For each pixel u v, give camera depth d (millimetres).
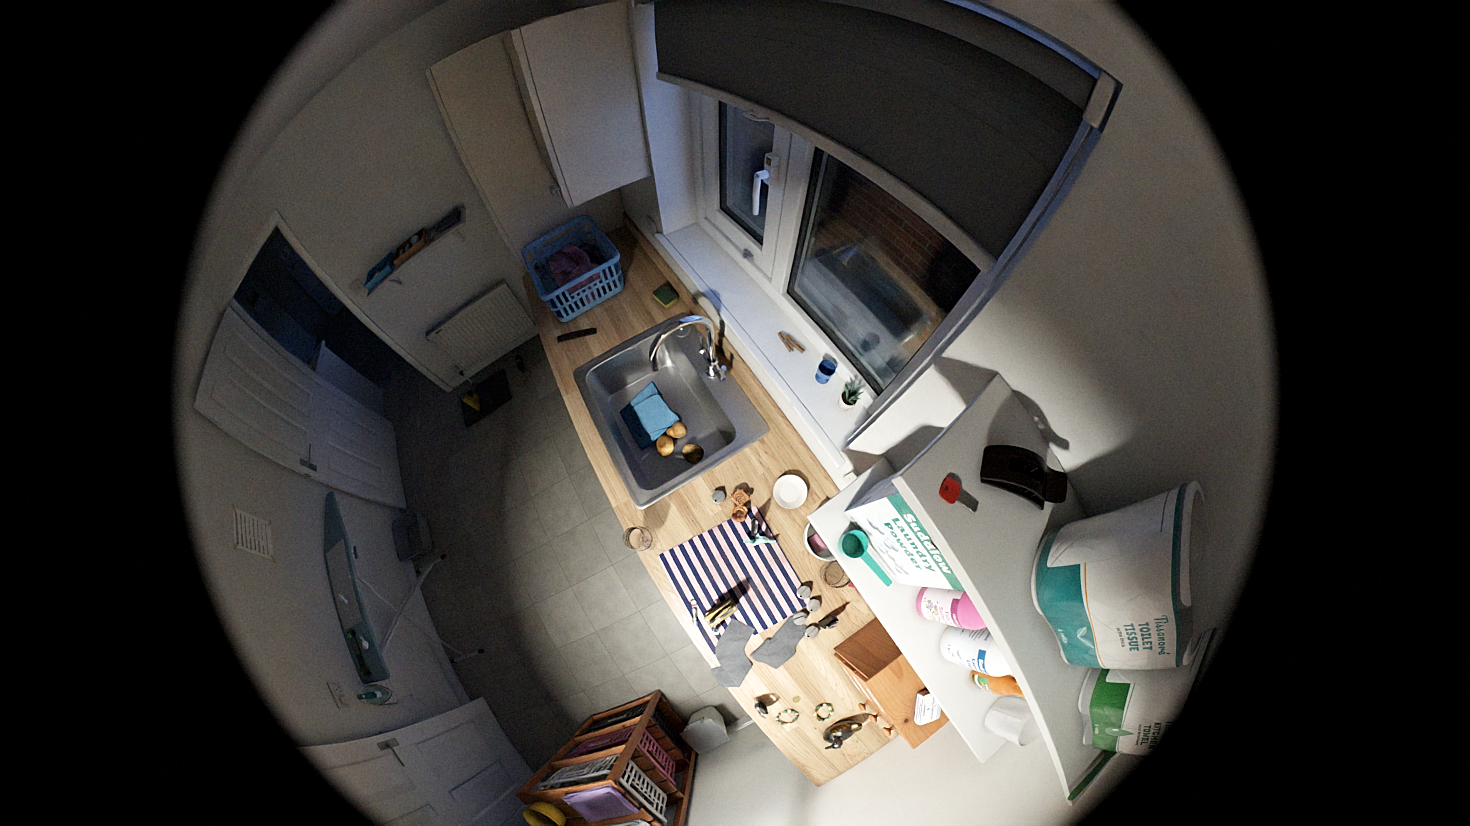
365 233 955
